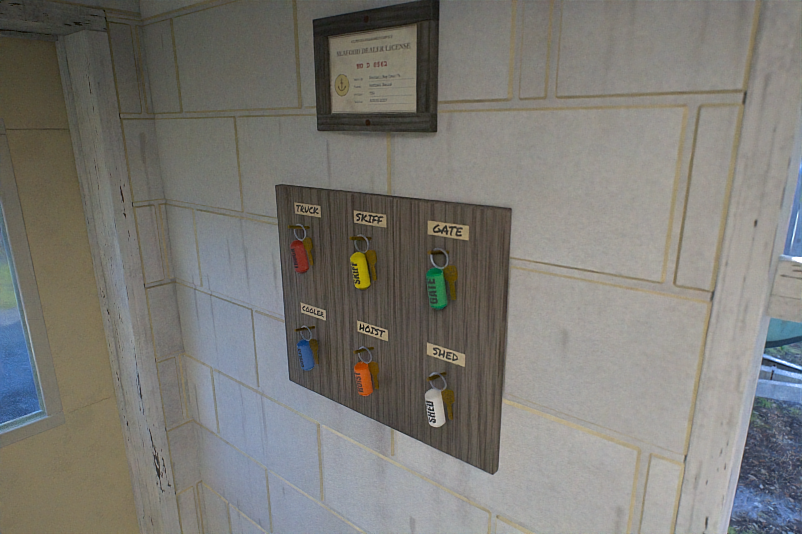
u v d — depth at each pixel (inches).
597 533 27.53
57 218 48.95
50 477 52.29
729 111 19.90
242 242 43.18
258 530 52.62
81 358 52.70
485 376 29.10
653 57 21.18
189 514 58.69
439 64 27.58
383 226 31.59
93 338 53.28
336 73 32.01
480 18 25.55
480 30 25.68
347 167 33.54
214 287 47.71
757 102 19.32
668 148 21.52
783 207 20.24
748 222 20.31
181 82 43.90
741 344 21.37
